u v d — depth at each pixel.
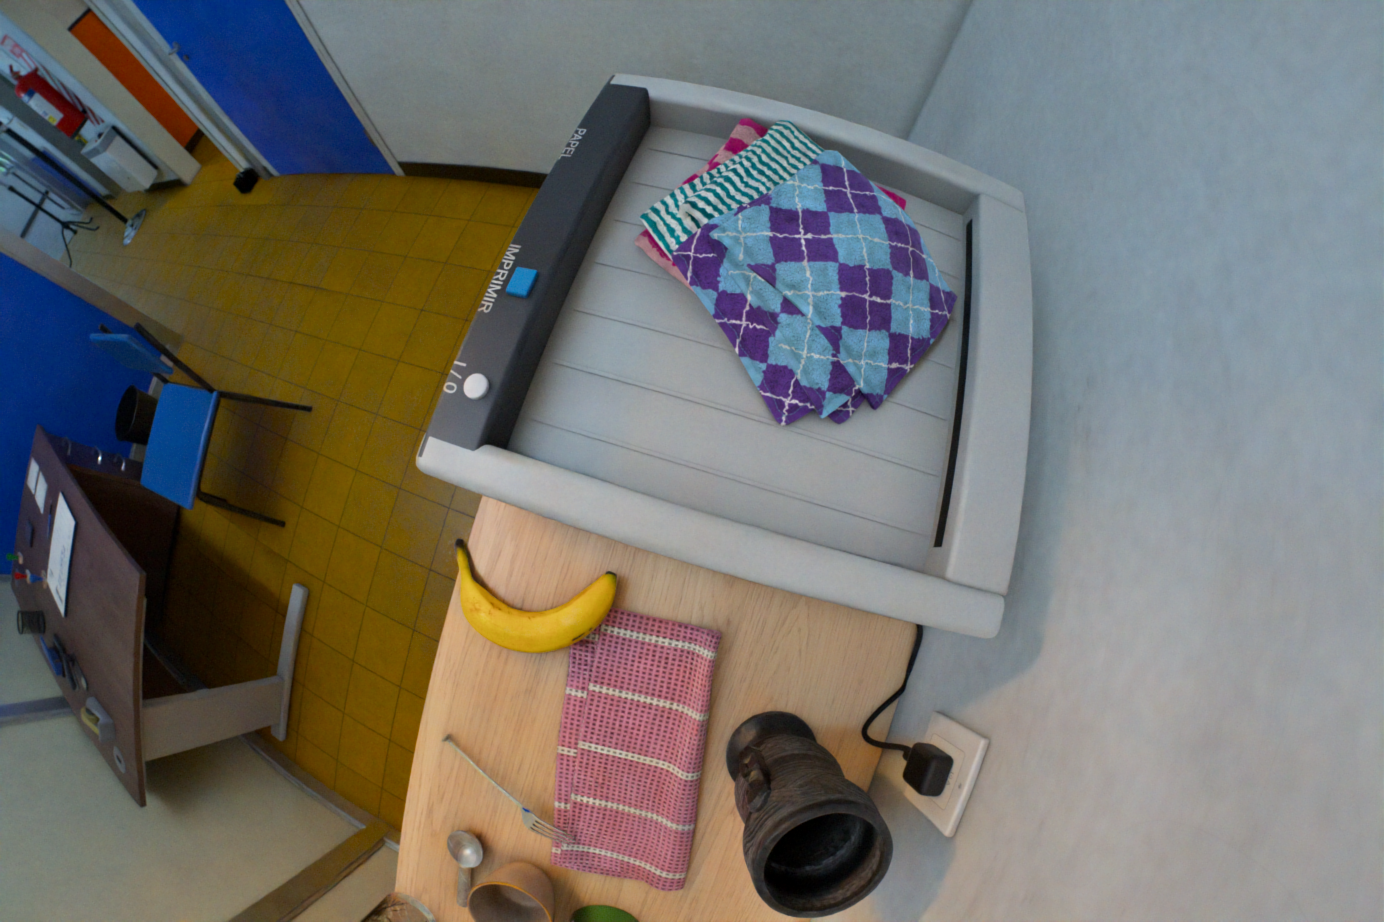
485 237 1.566
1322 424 0.083
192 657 1.204
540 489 0.264
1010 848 0.201
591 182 0.310
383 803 1.148
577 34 0.930
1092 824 0.152
